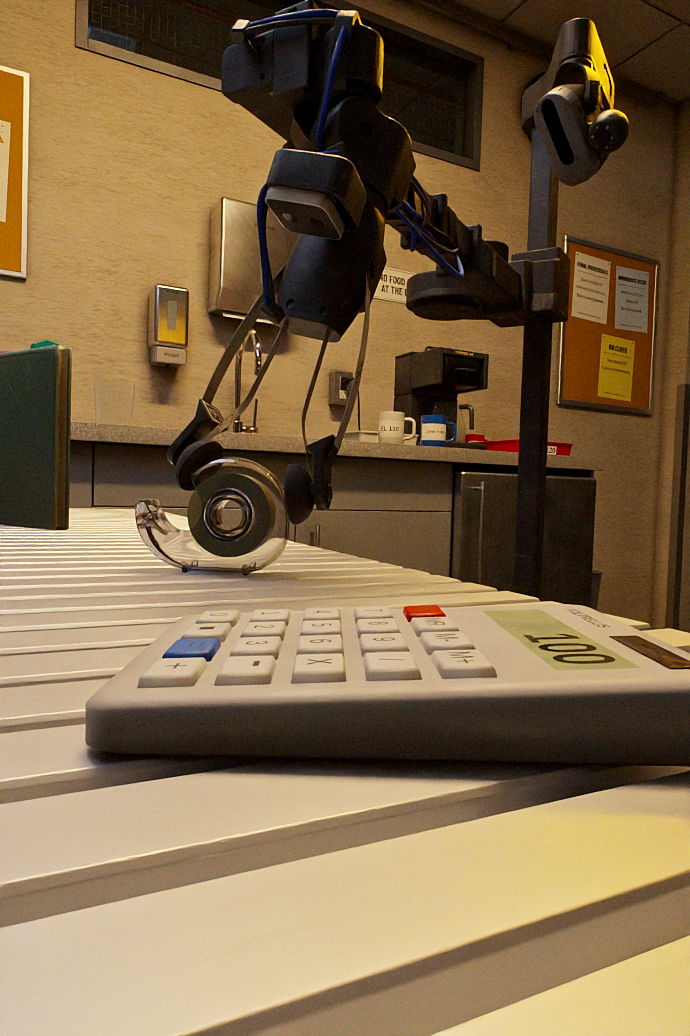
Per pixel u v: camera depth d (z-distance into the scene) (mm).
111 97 2067
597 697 145
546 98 888
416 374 2261
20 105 1939
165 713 142
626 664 161
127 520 1014
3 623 273
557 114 924
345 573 469
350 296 464
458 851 111
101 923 90
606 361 3073
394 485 1920
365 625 202
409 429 2300
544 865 108
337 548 1846
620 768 152
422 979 84
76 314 2051
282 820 120
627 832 119
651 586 3306
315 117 500
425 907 96
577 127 886
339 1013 79
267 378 2342
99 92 2051
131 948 86
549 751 145
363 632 196
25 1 1948
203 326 2231
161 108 2136
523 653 174
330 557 576
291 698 144
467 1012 88
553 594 2168
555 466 2145
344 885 101
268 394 2347
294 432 2399
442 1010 86
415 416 2308
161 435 1574
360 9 2431
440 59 2656
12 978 80
